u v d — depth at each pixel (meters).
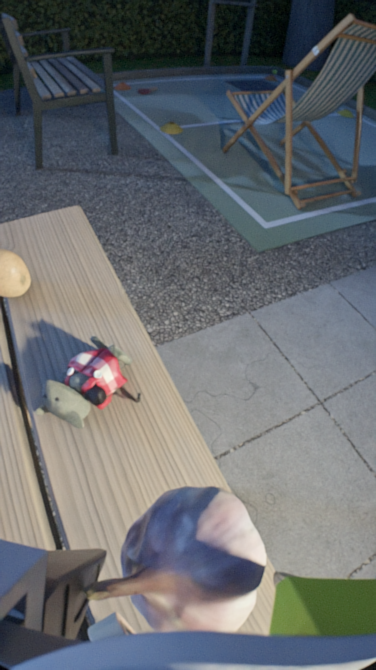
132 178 1.982
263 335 1.275
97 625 0.124
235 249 1.601
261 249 1.602
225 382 1.135
